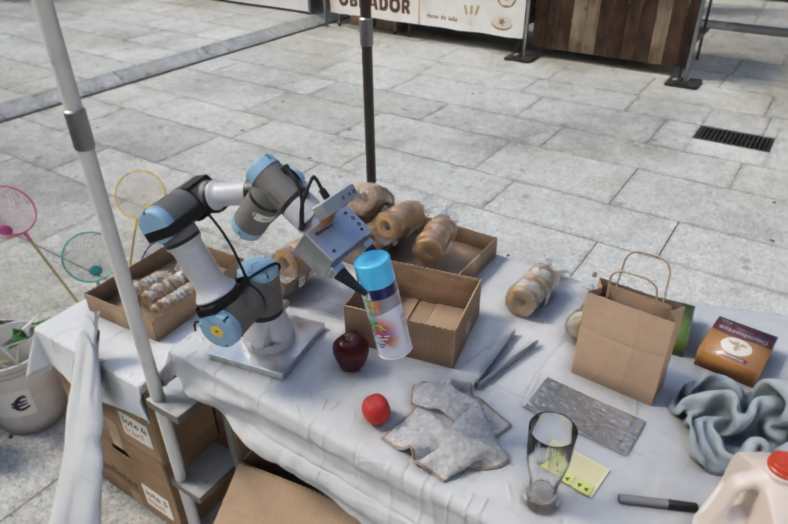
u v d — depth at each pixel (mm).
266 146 4528
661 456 1242
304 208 1078
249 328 1453
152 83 5780
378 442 1273
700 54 6541
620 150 4446
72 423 1645
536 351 1505
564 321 1601
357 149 4477
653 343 1285
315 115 5059
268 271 1392
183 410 1530
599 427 1298
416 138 4647
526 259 3258
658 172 4139
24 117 5038
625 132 4730
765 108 5160
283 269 1571
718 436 1217
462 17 6669
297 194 1083
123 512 2009
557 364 1466
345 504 1374
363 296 1093
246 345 1469
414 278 1639
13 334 1841
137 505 2030
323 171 4167
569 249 3339
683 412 1339
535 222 3584
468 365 1464
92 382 1603
